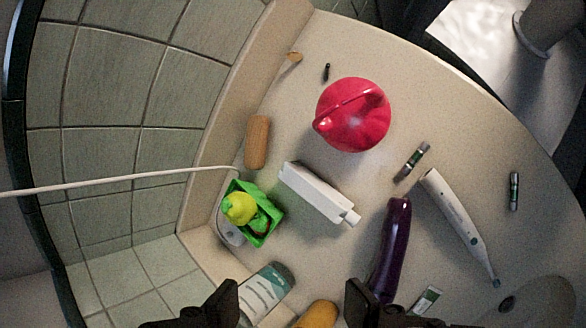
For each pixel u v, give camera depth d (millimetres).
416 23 803
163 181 297
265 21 238
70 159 142
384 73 249
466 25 227
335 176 303
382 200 271
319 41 290
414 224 249
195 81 238
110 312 179
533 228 141
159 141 249
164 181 299
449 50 265
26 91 60
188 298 295
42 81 73
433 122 224
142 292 248
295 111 326
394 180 260
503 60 200
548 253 115
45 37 53
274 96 343
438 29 263
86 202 184
